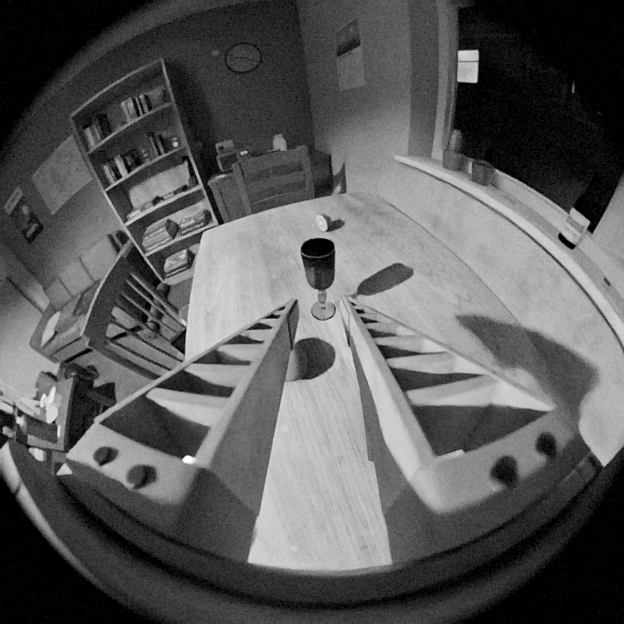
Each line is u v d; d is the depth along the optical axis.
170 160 1.115
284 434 0.273
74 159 0.621
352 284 0.448
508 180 0.373
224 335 0.398
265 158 0.831
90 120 0.476
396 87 0.445
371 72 0.481
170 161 1.121
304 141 1.402
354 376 0.321
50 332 0.906
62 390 0.618
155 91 0.583
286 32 0.560
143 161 1.006
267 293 0.458
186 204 1.464
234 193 1.277
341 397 0.301
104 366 1.221
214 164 1.321
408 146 0.599
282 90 0.989
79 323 1.031
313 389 0.315
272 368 0.061
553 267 0.264
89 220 1.079
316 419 0.284
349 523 0.177
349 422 0.275
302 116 1.213
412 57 0.287
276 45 0.648
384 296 0.418
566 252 0.207
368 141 0.810
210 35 0.430
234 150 1.145
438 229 0.665
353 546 0.152
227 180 1.177
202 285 0.508
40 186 0.512
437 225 0.661
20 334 0.722
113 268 0.471
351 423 0.274
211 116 0.995
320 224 0.589
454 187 0.502
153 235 1.344
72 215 0.930
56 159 0.491
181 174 1.247
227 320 0.422
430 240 0.534
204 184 1.260
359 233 0.577
